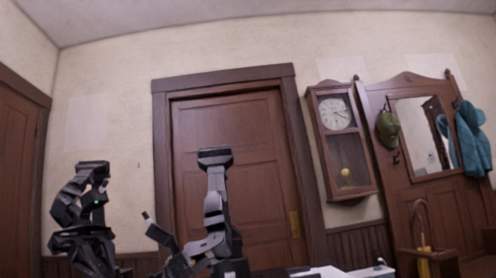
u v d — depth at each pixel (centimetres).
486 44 214.6
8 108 149.4
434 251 124.6
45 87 190.2
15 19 155.0
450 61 206.8
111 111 192.3
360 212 169.3
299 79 199.5
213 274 75.3
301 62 204.1
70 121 190.2
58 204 51.7
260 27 214.8
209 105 199.7
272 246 169.4
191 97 199.5
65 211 50.9
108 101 195.0
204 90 196.9
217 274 74.0
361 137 171.1
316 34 212.8
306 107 192.4
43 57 188.6
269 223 174.3
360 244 161.9
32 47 174.9
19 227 145.5
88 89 198.5
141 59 206.2
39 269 153.3
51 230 165.0
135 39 212.6
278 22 216.5
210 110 198.7
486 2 209.6
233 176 183.7
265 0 201.6
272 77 197.7
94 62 206.4
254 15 217.0
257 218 175.0
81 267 43.6
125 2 181.0
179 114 198.3
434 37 214.6
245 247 169.6
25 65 166.9
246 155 187.9
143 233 165.8
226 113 197.9
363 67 203.2
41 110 182.6
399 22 218.8
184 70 202.3
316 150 182.5
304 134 184.2
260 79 197.6
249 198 179.1
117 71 203.1
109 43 212.0
